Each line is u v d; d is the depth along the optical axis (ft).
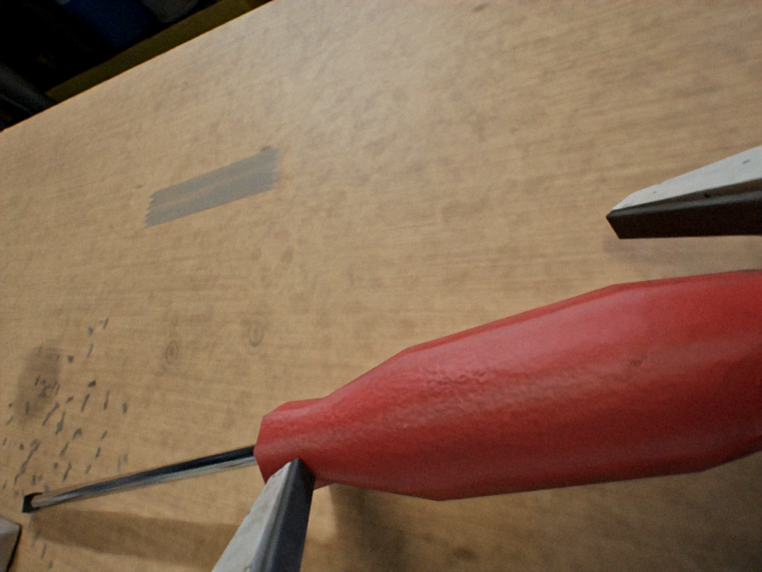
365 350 0.338
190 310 0.458
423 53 0.413
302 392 0.354
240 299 0.426
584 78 0.322
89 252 0.607
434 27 0.417
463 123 0.363
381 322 0.339
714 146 0.265
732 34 0.281
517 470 0.176
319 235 0.402
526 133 0.331
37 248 0.695
